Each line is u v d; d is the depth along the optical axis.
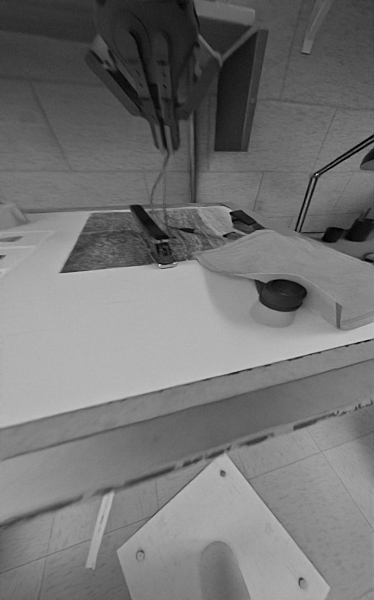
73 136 0.503
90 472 0.096
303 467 0.702
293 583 0.506
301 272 0.269
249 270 0.246
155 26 0.155
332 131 0.646
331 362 0.153
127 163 0.575
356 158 0.739
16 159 0.509
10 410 0.122
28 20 0.326
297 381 0.137
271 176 0.711
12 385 0.135
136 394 0.132
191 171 0.616
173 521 0.586
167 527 0.577
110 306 0.205
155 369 0.147
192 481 0.659
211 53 0.169
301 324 0.189
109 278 0.250
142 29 0.157
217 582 0.391
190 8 0.146
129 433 0.110
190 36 0.158
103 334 0.174
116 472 0.096
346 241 0.804
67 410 0.123
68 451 0.103
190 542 0.555
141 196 0.654
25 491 0.090
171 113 0.210
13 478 0.094
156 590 0.494
